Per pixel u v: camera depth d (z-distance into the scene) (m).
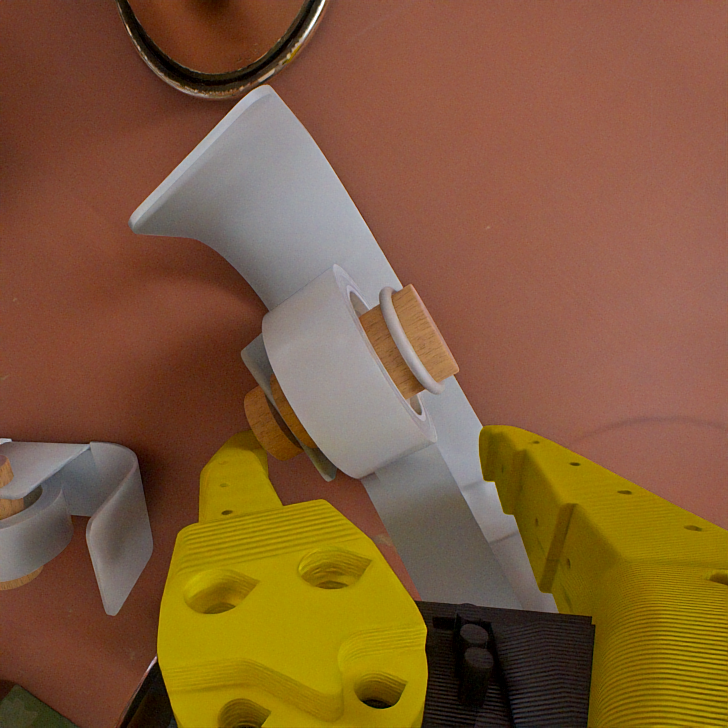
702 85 0.082
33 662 0.227
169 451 0.149
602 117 0.087
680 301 0.096
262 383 0.091
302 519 0.051
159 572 0.175
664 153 0.087
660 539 0.058
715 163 0.086
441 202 0.100
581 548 0.065
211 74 0.097
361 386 0.075
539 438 0.088
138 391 0.143
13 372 0.153
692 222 0.090
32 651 0.223
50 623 0.209
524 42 0.086
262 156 0.082
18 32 0.109
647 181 0.089
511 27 0.086
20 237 0.131
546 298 0.102
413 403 0.095
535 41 0.085
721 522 0.112
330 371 0.076
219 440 0.142
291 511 0.054
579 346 0.105
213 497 0.083
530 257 0.100
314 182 0.097
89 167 0.118
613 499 0.067
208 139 0.066
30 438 0.164
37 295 0.138
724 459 0.106
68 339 0.142
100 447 0.153
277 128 0.075
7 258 0.136
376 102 0.096
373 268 0.107
